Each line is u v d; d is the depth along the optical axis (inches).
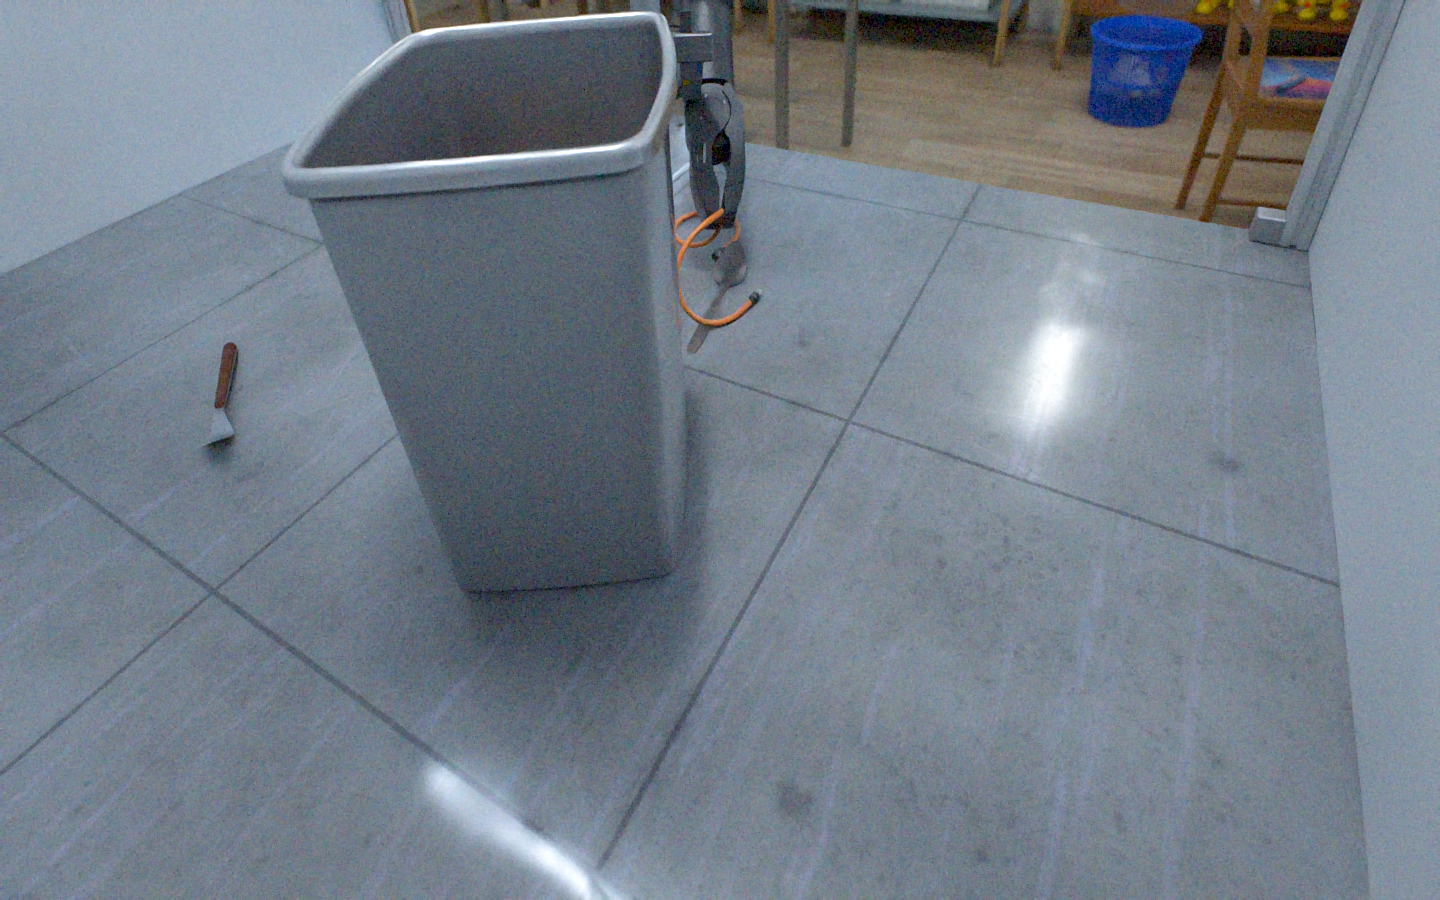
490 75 24.32
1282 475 24.59
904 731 19.17
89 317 37.48
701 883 16.91
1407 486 18.79
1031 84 149.31
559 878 17.19
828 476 26.00
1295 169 114.83
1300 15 133.98
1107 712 19.17
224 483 27.82
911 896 16.44
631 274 17.49
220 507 26.89
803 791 18.25
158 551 25.52
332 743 19.99
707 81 34.71
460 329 17.99
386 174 15.57
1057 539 23.32
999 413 27.76
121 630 23.18
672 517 22.40
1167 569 22.23
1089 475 25.19
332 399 31.17
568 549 22.21
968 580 22.43
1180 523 23.44
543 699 20.52
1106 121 132.55
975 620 21.41
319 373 32.61
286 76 52.73
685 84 33.44
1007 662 20.38
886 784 18.23
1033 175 119.61
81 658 22.51
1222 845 16.75
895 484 25.50
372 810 18.61
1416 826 14.81
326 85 55.40
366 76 20.72
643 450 20.38
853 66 126.48
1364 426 22.52
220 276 39.75
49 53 41.28
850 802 17.98
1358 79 30.83
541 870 17.34
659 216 18.51
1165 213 107.71
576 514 21.45
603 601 22.78
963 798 17.87
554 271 17.25
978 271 35.06
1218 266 33.96
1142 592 21.71
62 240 43.56
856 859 17.06
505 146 25.46
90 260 42.15
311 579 24.17
